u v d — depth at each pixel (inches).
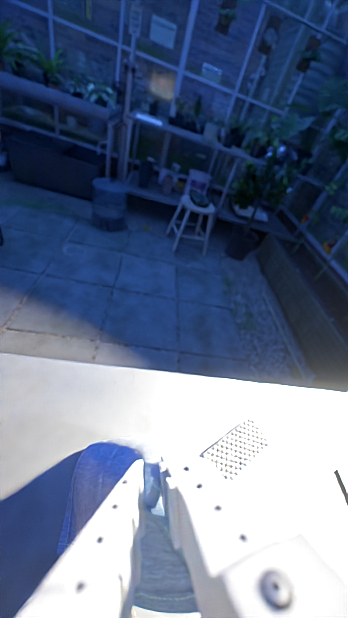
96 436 8.80
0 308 48.34
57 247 68.05
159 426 9.70
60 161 85.69
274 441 10.65
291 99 95.94
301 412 12.20
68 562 2.04
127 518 2.45
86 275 62.95
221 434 10.19
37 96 68.89
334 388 48.48
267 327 69.51
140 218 97.76
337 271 83.90
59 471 7.78
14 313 48.68
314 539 8.44
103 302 57.74
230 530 2.15
